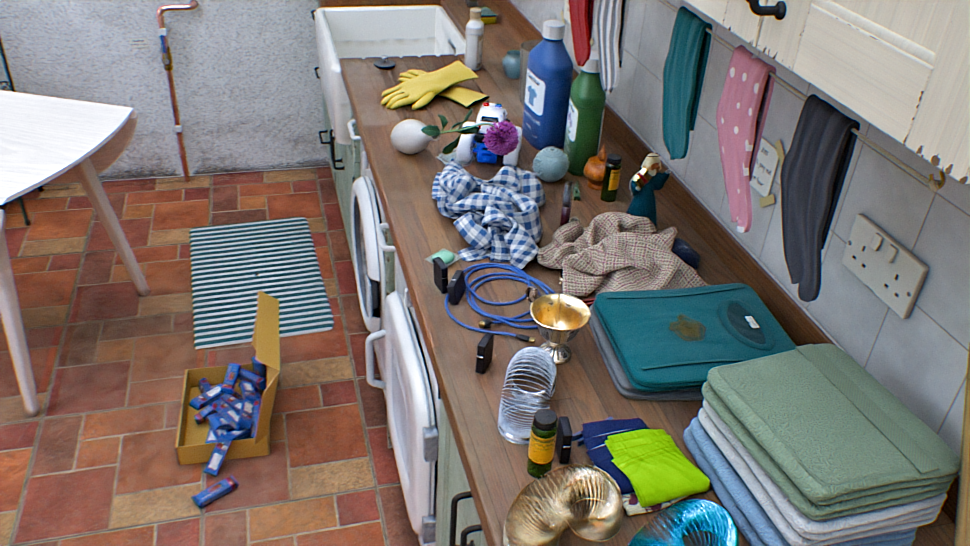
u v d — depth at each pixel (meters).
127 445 2.312
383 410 2.484
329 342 2.735
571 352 1.331
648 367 1.225
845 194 1.238
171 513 2.129
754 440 1.012
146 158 3.544
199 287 2.937
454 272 1.502
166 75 3.373
